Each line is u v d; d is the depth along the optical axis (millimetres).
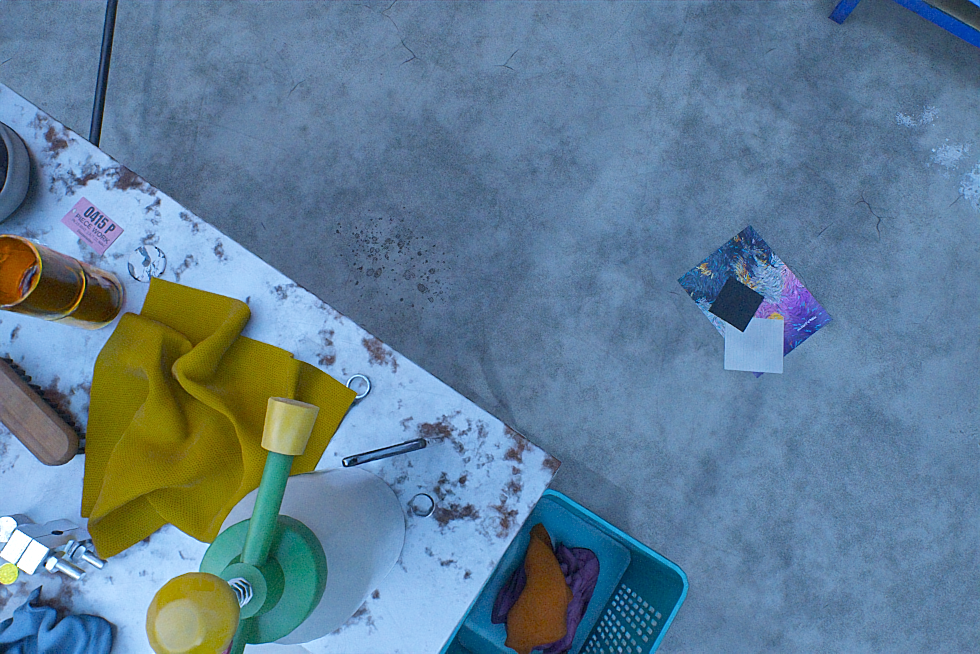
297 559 413
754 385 1454
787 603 1386
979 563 1394
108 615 633
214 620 320
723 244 1502
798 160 1529
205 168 1543
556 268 1498
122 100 1570
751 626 1381
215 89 1572
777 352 1463
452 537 640
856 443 1433
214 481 641
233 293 678
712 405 1449
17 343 673
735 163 1530
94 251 686
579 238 1508
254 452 621
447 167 1536
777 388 1453
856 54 1566
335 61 1579
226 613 325
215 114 1563
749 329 1471
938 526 1406
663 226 1510
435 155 1541
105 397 661
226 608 325
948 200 1511
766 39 1574
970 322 1469
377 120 1555
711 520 1413
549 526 1410
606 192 1523
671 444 1438
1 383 633
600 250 1503
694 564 1400
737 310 1478
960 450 1429
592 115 1551
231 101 1567
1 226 691
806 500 1417
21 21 1603
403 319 1485
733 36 1576
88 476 650
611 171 1530
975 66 1558
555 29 1584
